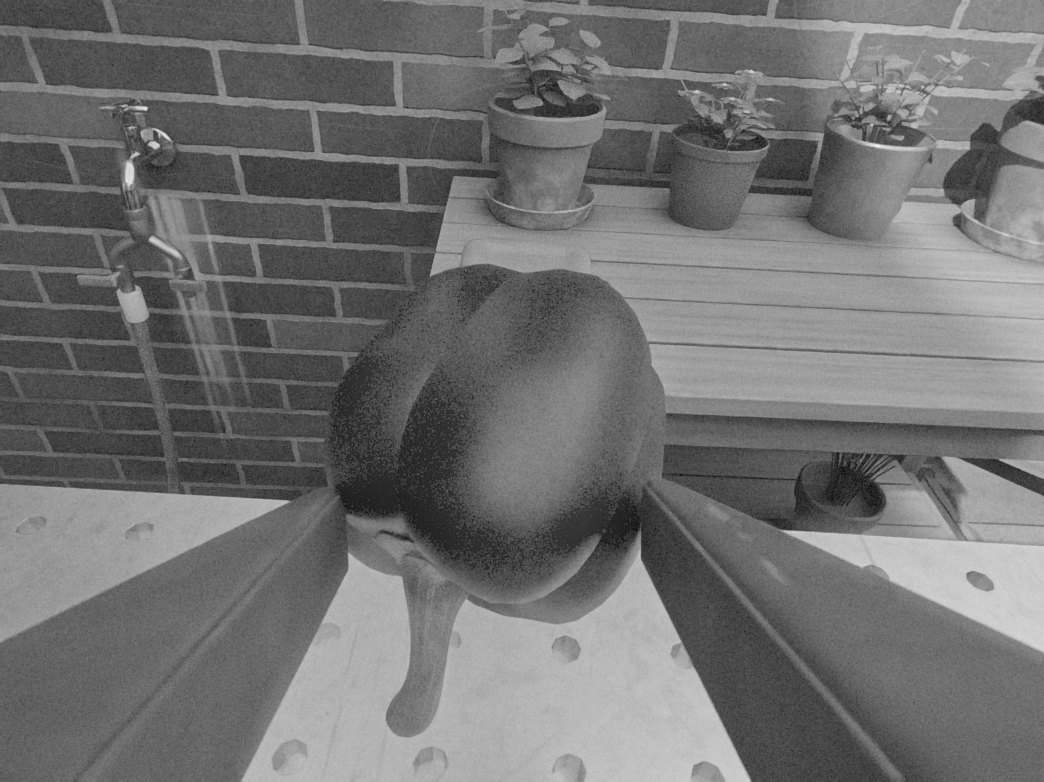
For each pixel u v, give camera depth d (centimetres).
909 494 108.7
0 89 82.9
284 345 106.0
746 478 110.1
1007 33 79.3
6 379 110.0
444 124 85.4
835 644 6.9
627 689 27.2
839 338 60.1
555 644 29.1
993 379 56.3
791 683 6.8
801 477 94.5
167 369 108.8
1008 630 30.5
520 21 78.3
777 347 58.5
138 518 32.7
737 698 8.3
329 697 26.2
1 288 99.8
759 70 81.6
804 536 34.4
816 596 8.0
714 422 56.1
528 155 70.8
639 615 30.0
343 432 13.0
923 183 90.2
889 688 6.0
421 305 14.5
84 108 84.2
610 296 14.7
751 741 7.9
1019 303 67.9
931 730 5.4
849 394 53.3
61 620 7.7
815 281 69.2
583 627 29.3
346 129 85.8
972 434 57.0
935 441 57.5
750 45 79.9
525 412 11.5
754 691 7.8
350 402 13.2
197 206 92.0
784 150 87.5
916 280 70.8
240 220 93.3
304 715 25.6
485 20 78.3
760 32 79.1
